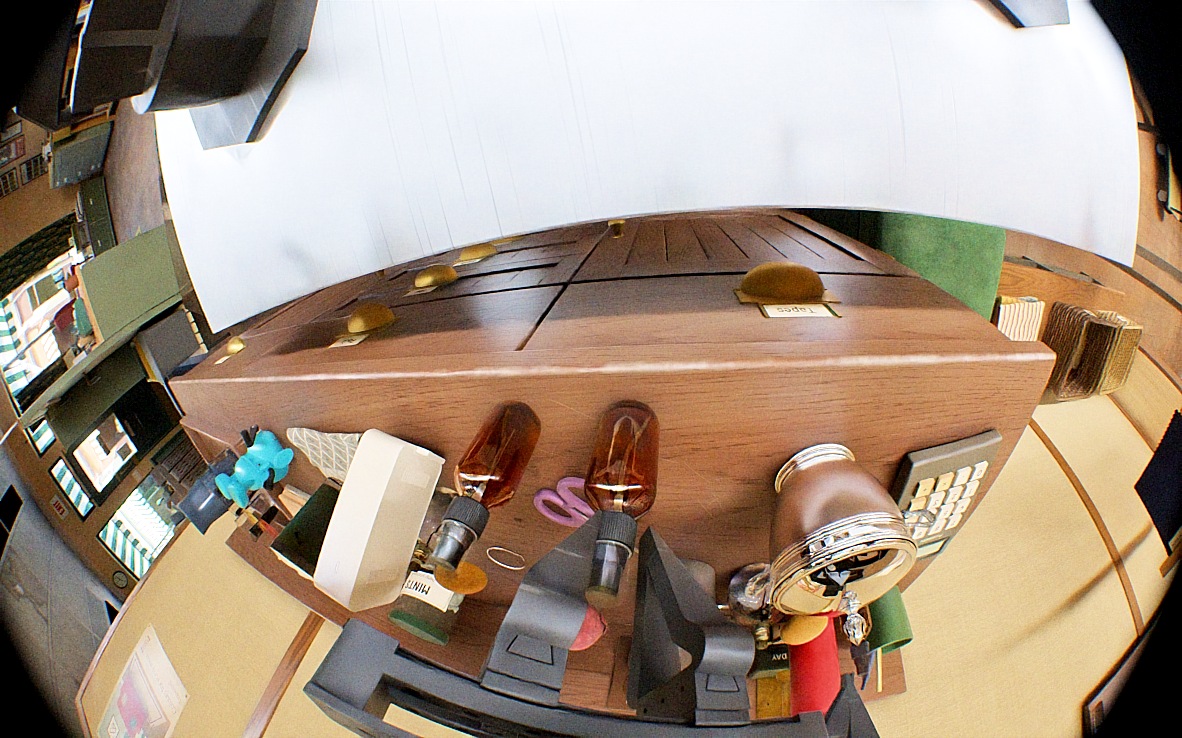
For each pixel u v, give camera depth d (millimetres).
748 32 92
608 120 128
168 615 372
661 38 103
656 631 114
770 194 130
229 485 292
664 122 124
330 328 471
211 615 425
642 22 100
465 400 257
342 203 171
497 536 360
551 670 69
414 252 180
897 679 232
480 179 153
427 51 118
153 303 1084
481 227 166
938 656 236
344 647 55
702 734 58
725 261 409
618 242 586
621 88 119
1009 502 360
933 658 238
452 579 270
